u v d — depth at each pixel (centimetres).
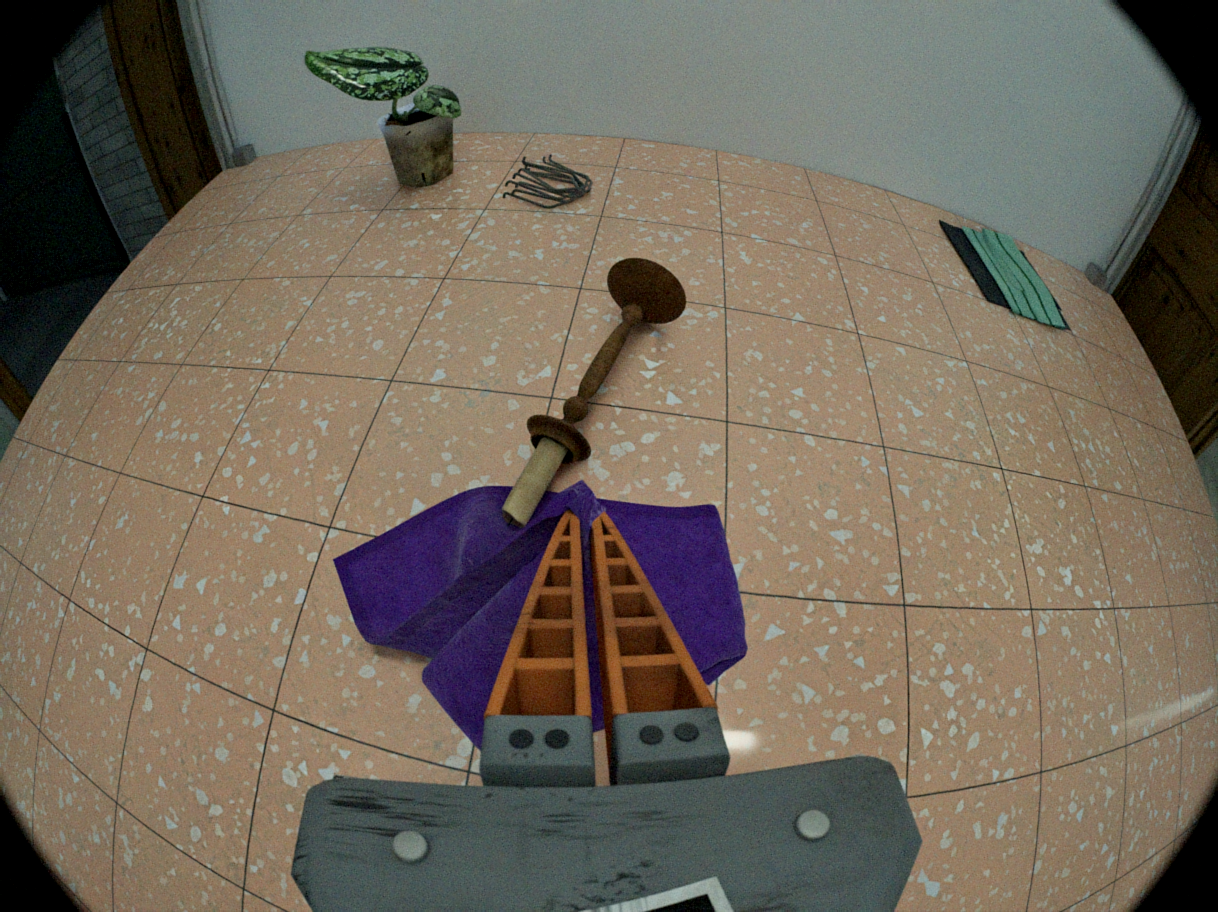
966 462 33.5
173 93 87.1
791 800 7.3
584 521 17.5
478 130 58.5
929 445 34.1
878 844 6.2
